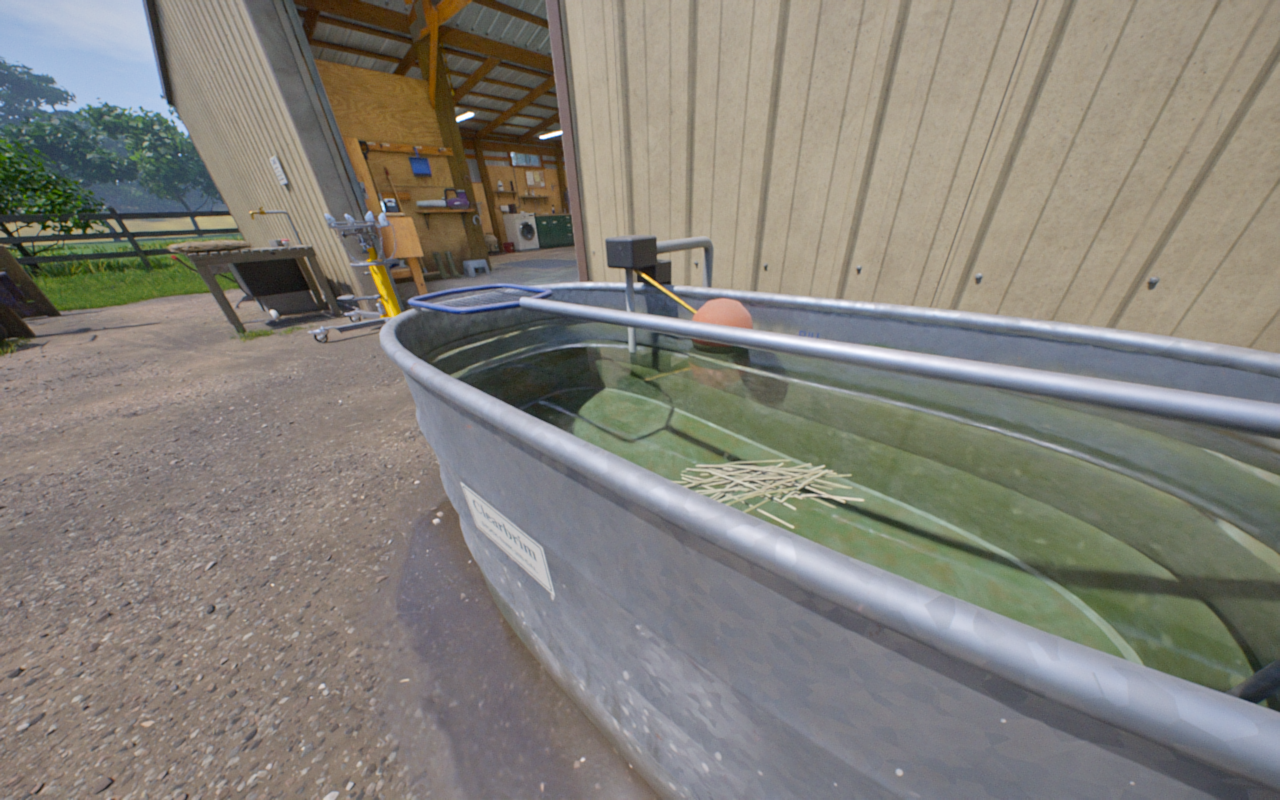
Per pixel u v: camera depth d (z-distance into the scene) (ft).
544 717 2.100
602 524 1.003
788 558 0.593
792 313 2.339
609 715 1.765
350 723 2.124
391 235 11.707
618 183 3.956
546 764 1.919
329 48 17.123
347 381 6.879
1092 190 2.033
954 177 2.346
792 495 1.062
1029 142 2.104
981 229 2.335
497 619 2.629
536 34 18.983
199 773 1.955
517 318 3.045
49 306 14.028
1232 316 1.916
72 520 3.771
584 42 3.553
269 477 4.259
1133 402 0.865
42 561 3.304
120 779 1.948
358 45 17.466
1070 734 0.500
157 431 5.417
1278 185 1.700
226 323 11.706
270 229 16.445
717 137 3.145
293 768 1.957
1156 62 1.764
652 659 1.165
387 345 1.726
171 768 1.979
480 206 30.657
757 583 0.713
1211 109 1.712
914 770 0.691
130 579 3.090
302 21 15.497
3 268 13.204
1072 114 1.968
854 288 2.947
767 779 1.037
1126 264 2.030
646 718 1.437
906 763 0.695
